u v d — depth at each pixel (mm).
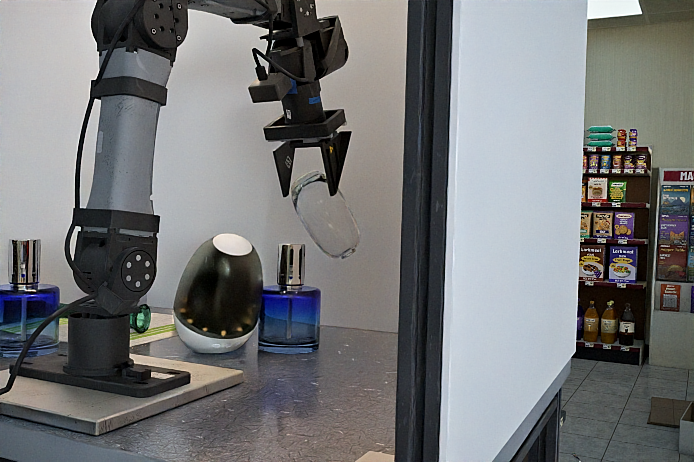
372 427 618
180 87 1291
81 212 705
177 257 1298
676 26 5389
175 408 659
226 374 743
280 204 1200
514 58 557
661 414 3824
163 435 580
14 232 1123
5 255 1109
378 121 1119
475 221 466
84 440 561
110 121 710
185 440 569
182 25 733
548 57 700
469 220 452
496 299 530
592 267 5345
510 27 540
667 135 5430
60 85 1196
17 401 617
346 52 1013
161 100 729
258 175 1219
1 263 1103
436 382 430
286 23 918
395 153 1107
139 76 706
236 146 1238
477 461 496
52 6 1173
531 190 642
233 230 1243
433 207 429
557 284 809
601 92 5656
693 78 5339
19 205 1130
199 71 1271
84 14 1238
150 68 715
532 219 652
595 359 5320
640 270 5473
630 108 5554
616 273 5266
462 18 422
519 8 568
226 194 1249
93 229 702
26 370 703
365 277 1133
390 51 1109
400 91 1102
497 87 508
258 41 1216
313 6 928
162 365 776
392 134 1109
